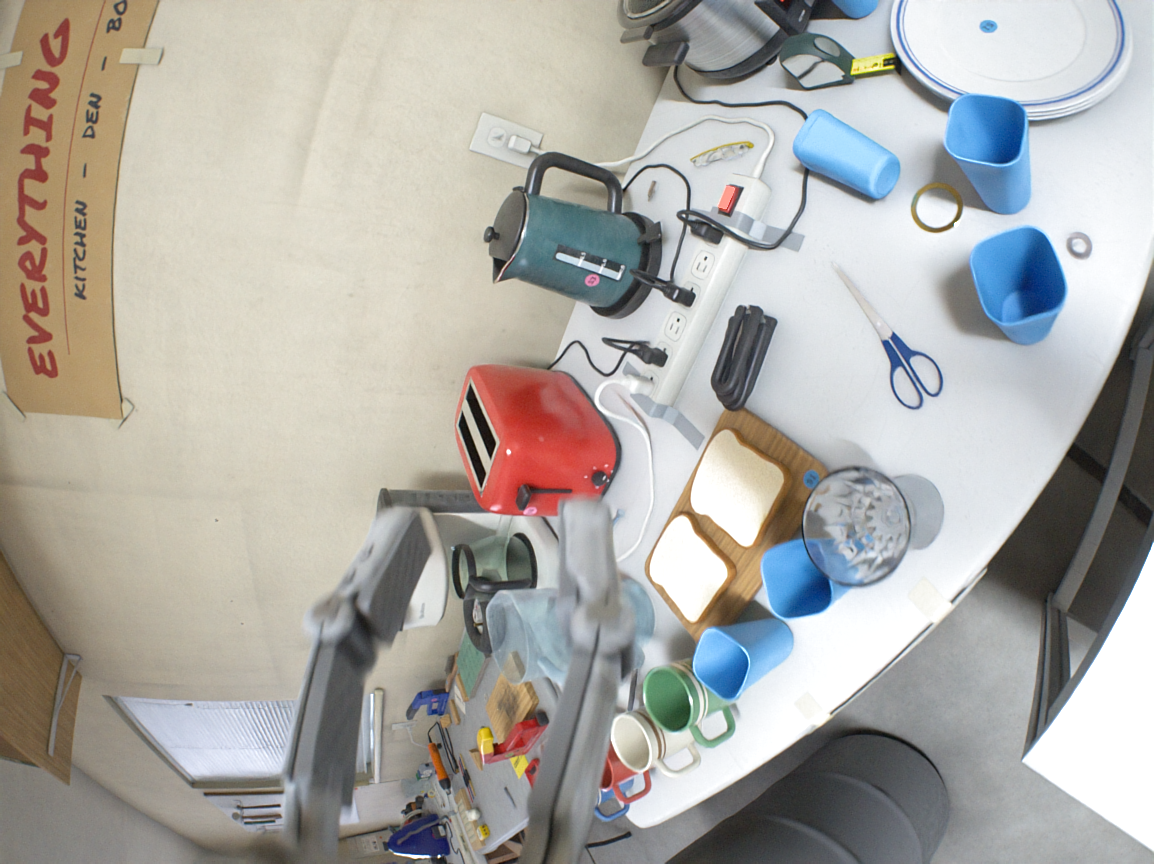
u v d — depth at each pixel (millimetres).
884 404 355
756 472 443
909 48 259
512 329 865
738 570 468
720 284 507
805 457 409
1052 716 221
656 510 613
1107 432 499
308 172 534
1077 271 195
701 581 495
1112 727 157
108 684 816
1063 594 487
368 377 785
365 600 83
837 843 518
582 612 77
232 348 625
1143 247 138
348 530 962
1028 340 224
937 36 237
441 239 701
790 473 419
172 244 479
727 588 478
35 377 415
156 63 300
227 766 1419
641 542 635
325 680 65
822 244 407
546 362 945
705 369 550
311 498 869
